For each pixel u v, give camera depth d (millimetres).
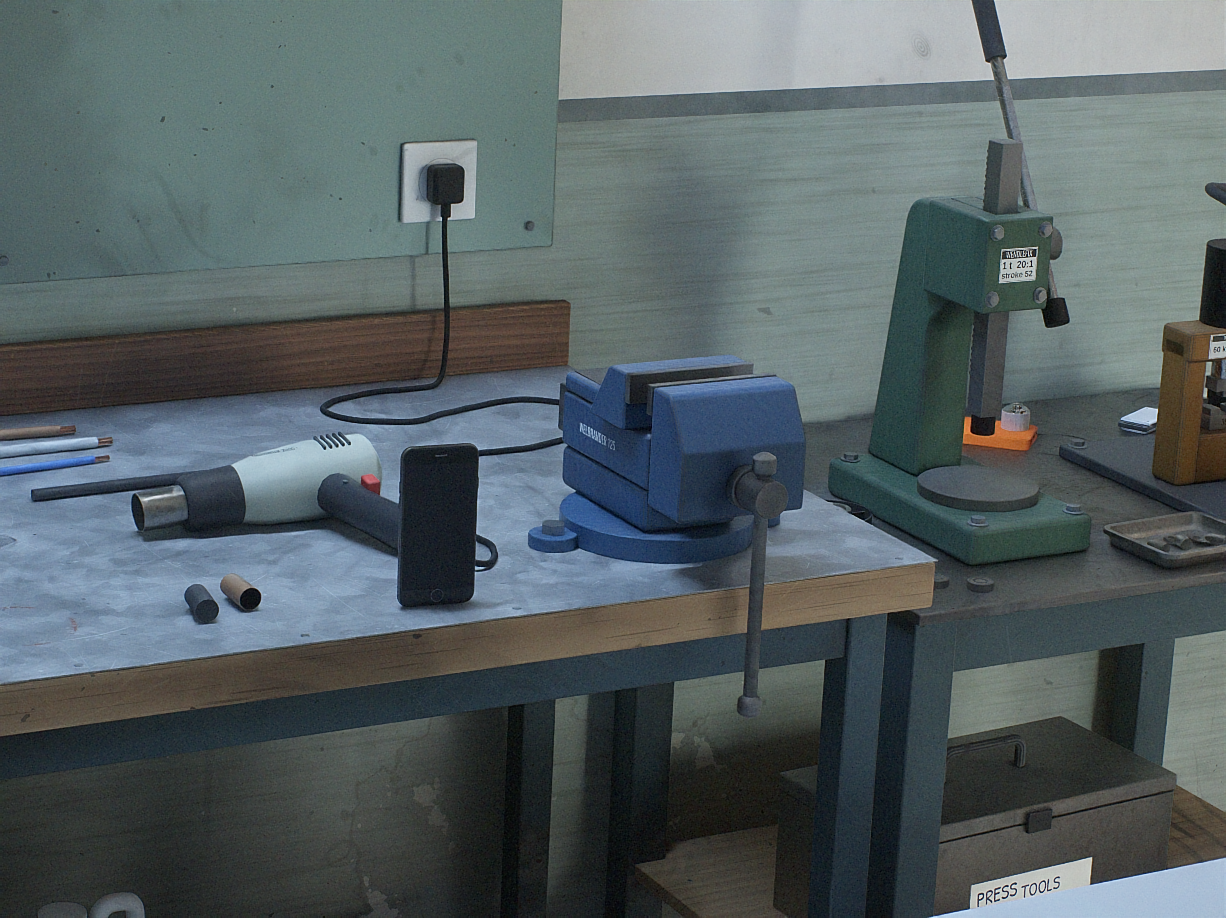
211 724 2529
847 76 3483
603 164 3365
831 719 2851
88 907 3310
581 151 3348
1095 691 3905
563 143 3335
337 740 3400
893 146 3538
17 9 2989
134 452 2986
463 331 3304
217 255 3157
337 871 3446
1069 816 3383
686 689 3604
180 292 3170
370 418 3117
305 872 3426
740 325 3505
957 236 3110
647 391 2714
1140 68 3675
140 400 3149
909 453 3242
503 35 3244
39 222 3058
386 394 3229
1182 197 3758
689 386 2675
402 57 3196
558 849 3579
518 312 3330
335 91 3170
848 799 2859
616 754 3540
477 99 3249
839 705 2836
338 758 3407
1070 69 3627
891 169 3545
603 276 3403
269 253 3184
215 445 3021
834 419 3601
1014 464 3449
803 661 2798
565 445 3078
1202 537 3197
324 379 3241
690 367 2735
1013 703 3846
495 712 3488
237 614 2555
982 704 3823
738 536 2766
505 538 2783
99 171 3073
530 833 3467
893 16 3491
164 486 2885
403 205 3233
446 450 2562
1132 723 3860
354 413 3154
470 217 3273
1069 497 3337
